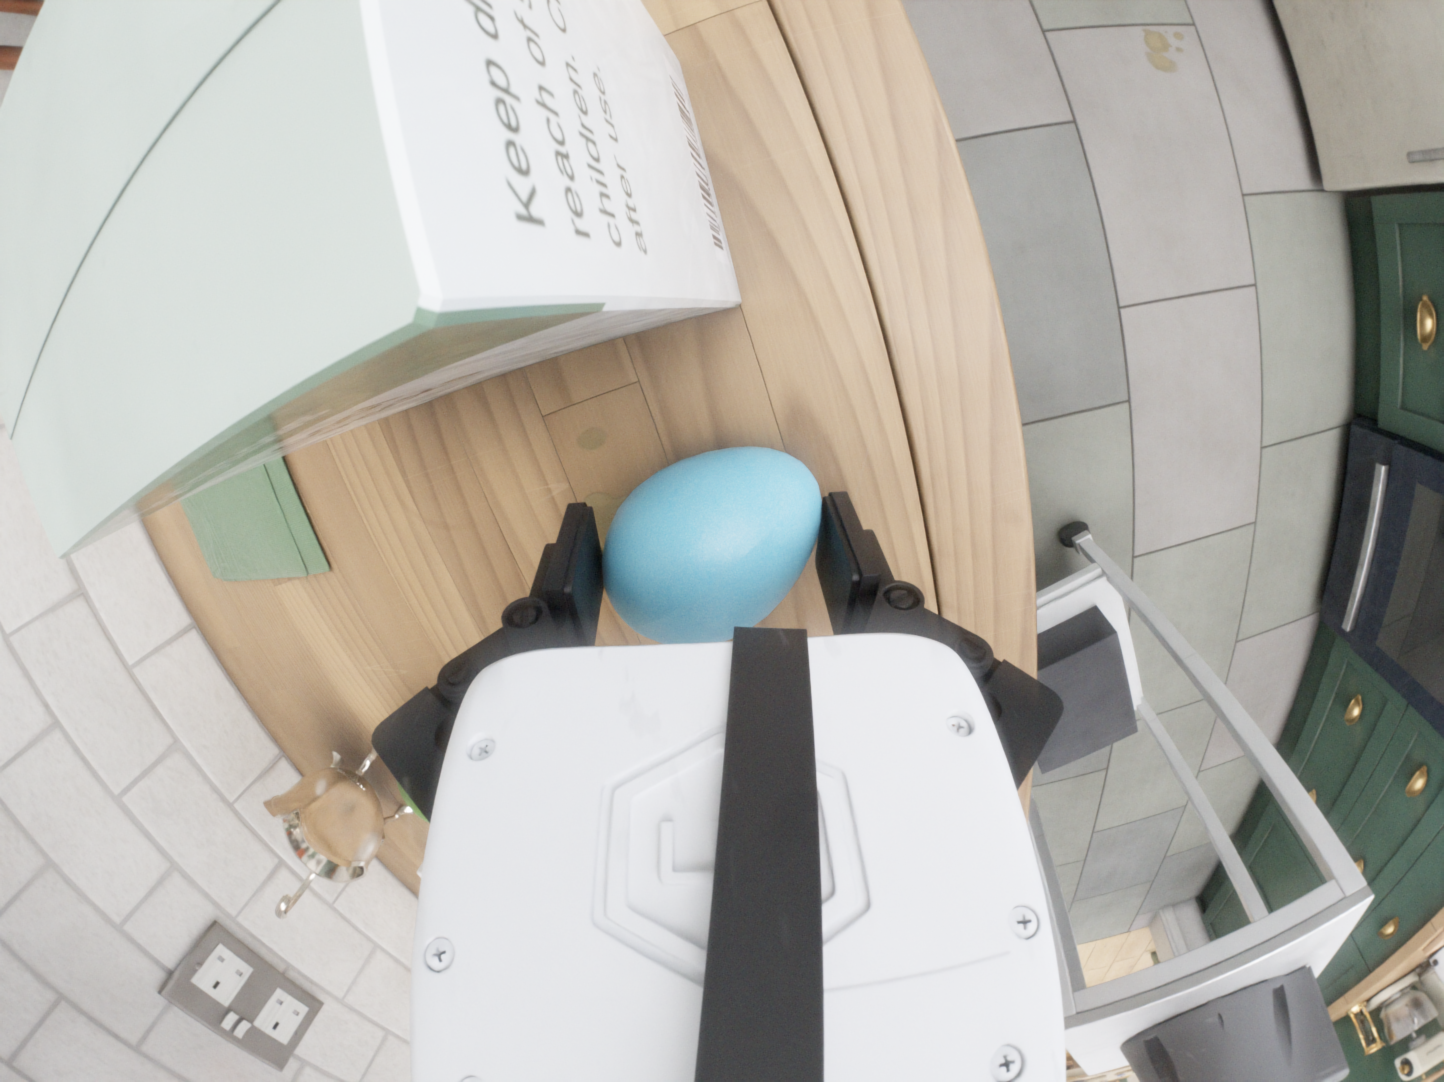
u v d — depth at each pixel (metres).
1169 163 0.685
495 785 0.073
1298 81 0.485
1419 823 0.465
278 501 0.237
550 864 0.063
